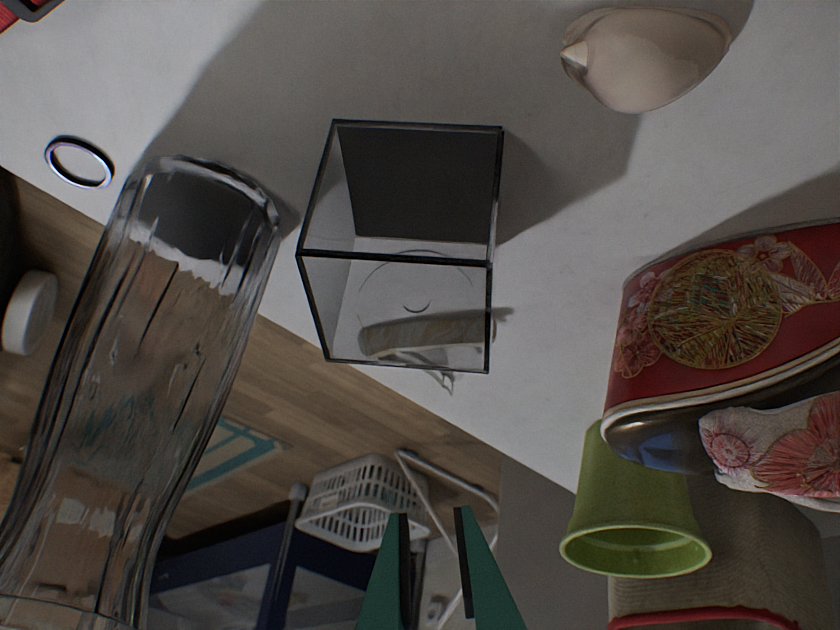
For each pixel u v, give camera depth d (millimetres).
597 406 510
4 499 2747
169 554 3512
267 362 2050
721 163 329
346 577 2711
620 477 481
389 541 181
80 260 1766
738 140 318
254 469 2665
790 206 345
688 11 269
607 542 528
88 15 305
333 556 2703
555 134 327
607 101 276
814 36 276
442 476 2531
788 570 537
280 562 2549
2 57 327
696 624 658
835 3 266
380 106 325
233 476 2741
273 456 2543
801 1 266
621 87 268
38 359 2185
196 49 312
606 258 388
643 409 333
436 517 2047
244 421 2362
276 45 306
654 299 367
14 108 350
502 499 966
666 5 273
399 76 311
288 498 2856
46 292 1828
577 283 407
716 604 501
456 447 2341
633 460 363
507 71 304
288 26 298
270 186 373
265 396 2211
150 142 358
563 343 454
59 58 324
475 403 526
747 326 331
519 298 423
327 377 2079
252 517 3075
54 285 1816
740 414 313
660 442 343
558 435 550
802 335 320
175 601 3236
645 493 470
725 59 288
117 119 349
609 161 336
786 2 267
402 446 2379
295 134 344
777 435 307
